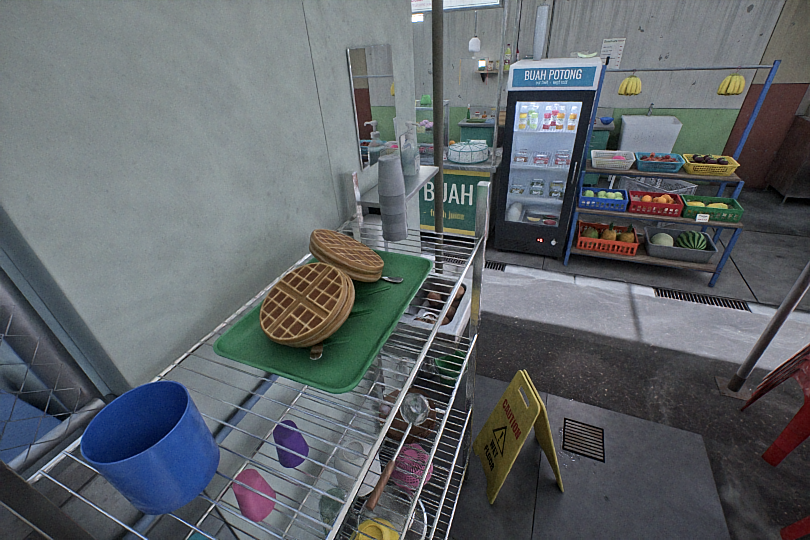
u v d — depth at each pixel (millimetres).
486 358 2420
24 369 897
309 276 700
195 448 441
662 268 3185
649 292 2913
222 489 839
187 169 661
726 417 1969
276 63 813
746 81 4066
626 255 3099
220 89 696
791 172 3952
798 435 1623
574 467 1788
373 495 784
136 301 617
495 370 2330
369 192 1290
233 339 687
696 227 3774
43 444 538
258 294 832
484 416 2052
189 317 717
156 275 641
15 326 500
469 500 1688
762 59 3929
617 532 1550
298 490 1208
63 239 510
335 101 1038
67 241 514
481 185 948
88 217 533
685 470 1747
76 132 503
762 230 3647
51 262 502
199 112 664
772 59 3900
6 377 1049
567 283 3076
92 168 527
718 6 3850
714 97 4240
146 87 575
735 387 2079
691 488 1679
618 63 4411
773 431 1889
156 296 648
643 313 2706
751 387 2119
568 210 3065
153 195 613
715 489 1670
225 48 691
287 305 669
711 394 2094
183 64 623
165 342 678
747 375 2021
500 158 3298
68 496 570
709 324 2571
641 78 4405
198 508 822
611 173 3061
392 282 830
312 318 626
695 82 4235
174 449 411
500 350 2473
